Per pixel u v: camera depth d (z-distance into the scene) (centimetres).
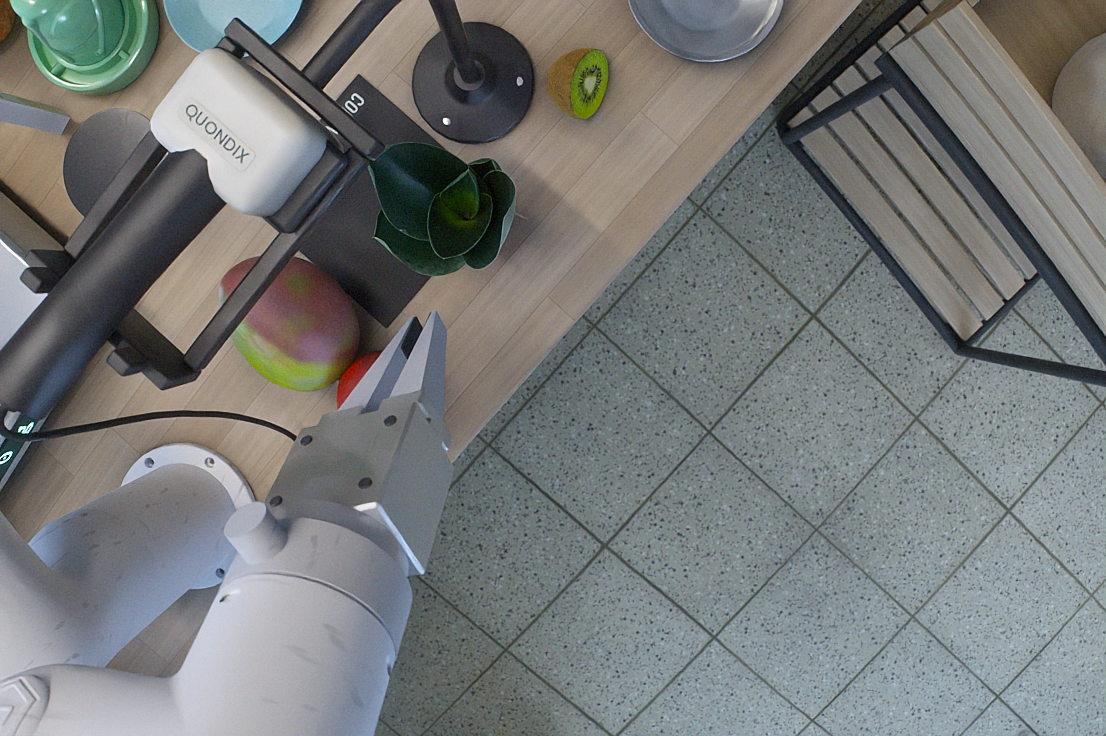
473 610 165.5
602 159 64.7
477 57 61.5
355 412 40.9
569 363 159.2
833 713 168.8
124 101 63.9
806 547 164.0
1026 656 167.5
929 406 160.5
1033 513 163.4
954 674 167.9
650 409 160.4
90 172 58.3
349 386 60.3
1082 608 166.2
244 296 38.7
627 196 65.1
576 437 161.0
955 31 79.8
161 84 63.8
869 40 142.2
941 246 145.7
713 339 158.7
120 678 27.5
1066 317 158.2
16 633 38.9
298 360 58.9
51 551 47.8
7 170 64.5
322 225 65.2
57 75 62.0
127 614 48.2
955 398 160.3
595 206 65.2
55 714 25.8
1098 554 164.7
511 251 65.6
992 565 164.8
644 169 64.8
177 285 65.9
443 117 63.2
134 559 50.6
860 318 158.2
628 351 159.0
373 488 34.2
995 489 162.7
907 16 140.4
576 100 60.4
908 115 142.7
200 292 65.9
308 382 60.9
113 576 47.6
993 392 160.1
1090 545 164.4
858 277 157.2
